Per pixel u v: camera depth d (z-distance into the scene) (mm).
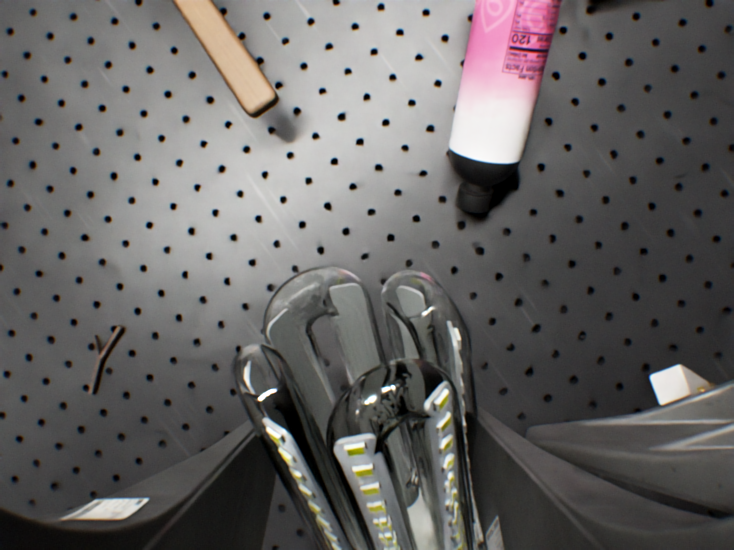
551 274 436
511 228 436
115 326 466
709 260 427
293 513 456
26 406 467
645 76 425
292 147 444
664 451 114
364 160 441
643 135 429
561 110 430
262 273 450
